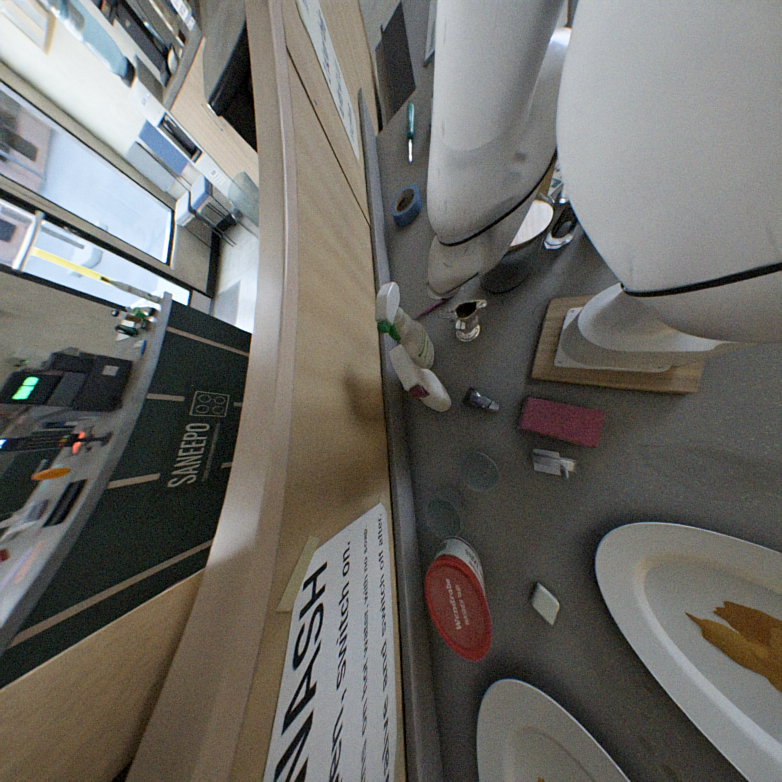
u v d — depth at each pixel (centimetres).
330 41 61.5
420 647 36.7
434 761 35.3
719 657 28.7
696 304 13.5
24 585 118.2
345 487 28.7
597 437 32.7
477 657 29.5
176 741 15.9
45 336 248.4
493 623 36.4
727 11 7.1
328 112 51.2
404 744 32.7
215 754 15.3
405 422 51.7
